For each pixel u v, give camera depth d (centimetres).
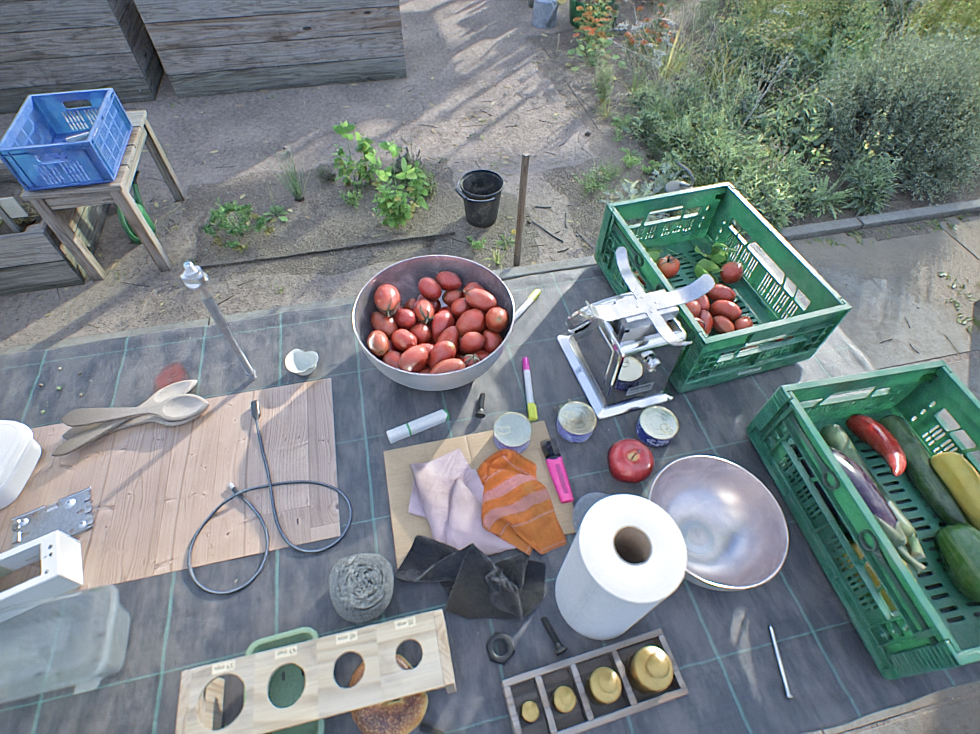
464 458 92.0
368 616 73.7
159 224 250.2
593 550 60.6
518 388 101.9
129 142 214.0
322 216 252.5
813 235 250.9
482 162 285.7
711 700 71.2
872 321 218.9
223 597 78.3
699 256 124.0
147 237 215.9
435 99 327.4
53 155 205.1
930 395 90.1
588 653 71.5
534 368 105.0
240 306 218.8
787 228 250.0
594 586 59.9
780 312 109.4
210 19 295.6
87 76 303.7
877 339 213.0
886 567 69.9
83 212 233.8
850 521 75.5
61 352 105.6
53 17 279.5
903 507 86.9
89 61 298.3
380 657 64.7
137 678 71.8
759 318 112.2
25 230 218.1
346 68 331.3
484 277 106.5
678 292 88.4
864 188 254.1
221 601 78.0
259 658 64.4
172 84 316.7
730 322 107.3
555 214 259.2
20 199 230.5
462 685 71.9
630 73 334.1
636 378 92.8
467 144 296.5
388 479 89.6
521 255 239.8
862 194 256.3
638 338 87.1
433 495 86.0
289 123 307.6
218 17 295.6
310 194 263.0
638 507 63.9
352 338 109.0
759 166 241.4
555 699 67.9
